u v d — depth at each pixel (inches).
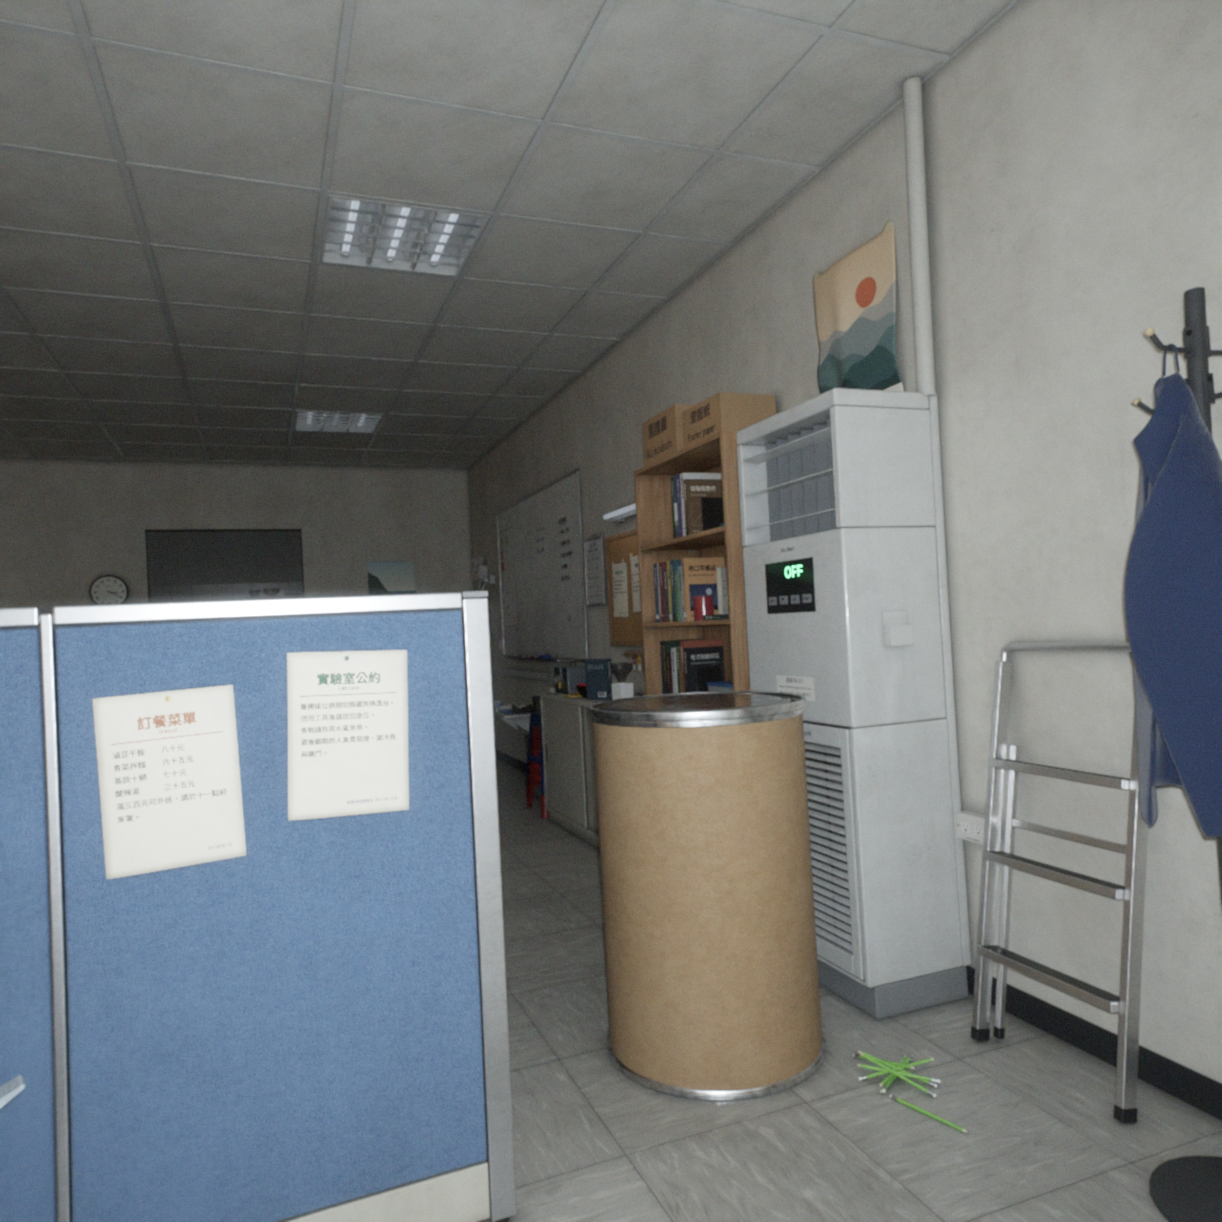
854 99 104.30
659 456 145.34
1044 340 87.73
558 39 90.97
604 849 89.33
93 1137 56.59
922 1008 97.52
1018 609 91.95
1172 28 75.31
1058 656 87.68
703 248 142.78
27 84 94.84
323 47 90.57
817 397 98.88
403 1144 63.45
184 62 92.07
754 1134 75.70
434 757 65.06
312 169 113.32
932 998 98.04
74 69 92.66
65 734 56.61
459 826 65.58
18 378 193.51
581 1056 90.60
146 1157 57.62
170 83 95.34
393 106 100.83
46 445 256.41
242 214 124.36
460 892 65.46
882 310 108.67
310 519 302.53
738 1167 71.37
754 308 136.77
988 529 95.20
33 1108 55.48
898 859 97.02
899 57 97.11
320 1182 61.37
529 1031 96.76
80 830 56.75
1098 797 84.32
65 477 276.64
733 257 142.00
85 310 156.74
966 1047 88.84
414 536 315.28
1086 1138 73.42
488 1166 65.82
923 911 98.01
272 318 164.09
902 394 99.24
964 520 98.31
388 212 132.41
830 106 105.40
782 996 83.07
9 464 271.47
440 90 98.34
